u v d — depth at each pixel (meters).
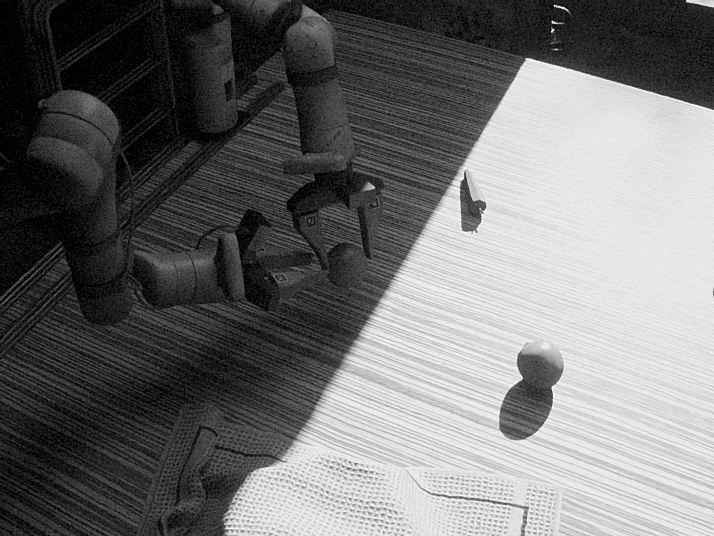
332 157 1.329
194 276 1.295
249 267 1.355
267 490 1.202
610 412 1.399
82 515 1.267
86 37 2.936
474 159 1.863
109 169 1.054
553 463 1.333
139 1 2.890
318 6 2.575
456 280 1.611
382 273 1.624
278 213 1.741
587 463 1.332
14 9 3.088
